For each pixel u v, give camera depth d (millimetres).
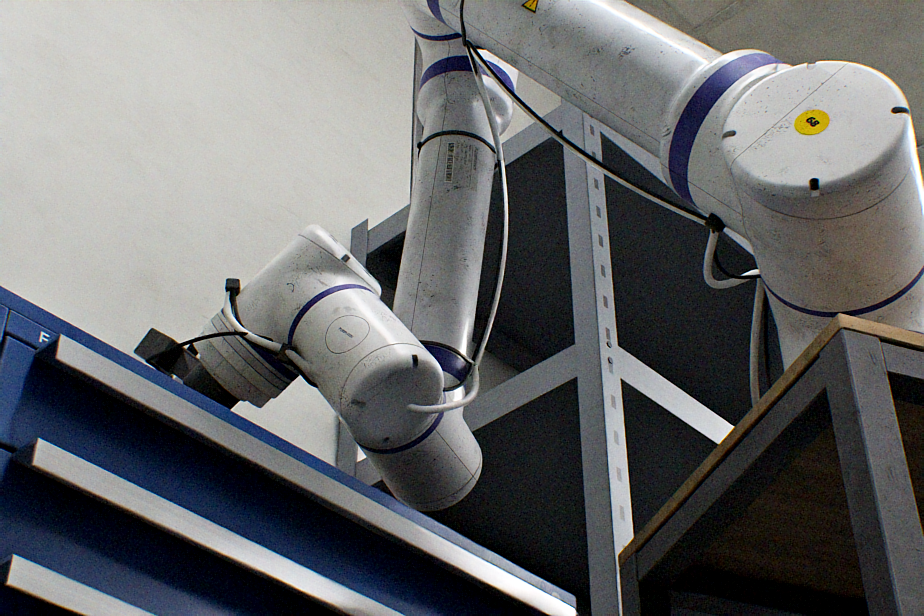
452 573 1401
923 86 3195
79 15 2119
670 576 1405
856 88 1312
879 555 1056
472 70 1766
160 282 1994
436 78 1772
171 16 2275
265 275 1483
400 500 1544
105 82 2095
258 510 1252
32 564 1021
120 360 1215
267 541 1244
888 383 1154
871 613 1049
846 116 1296
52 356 1152
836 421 1150
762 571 1462
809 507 1374
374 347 1373
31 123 1952
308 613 1241
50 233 1888
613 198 2256
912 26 3070
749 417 1281
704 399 2644
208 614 1161
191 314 2010
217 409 1271
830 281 1347
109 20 2163
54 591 1025
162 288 1992
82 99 2045
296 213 2281
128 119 2095
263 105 2345
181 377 1530
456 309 1579
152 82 2171
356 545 1321
